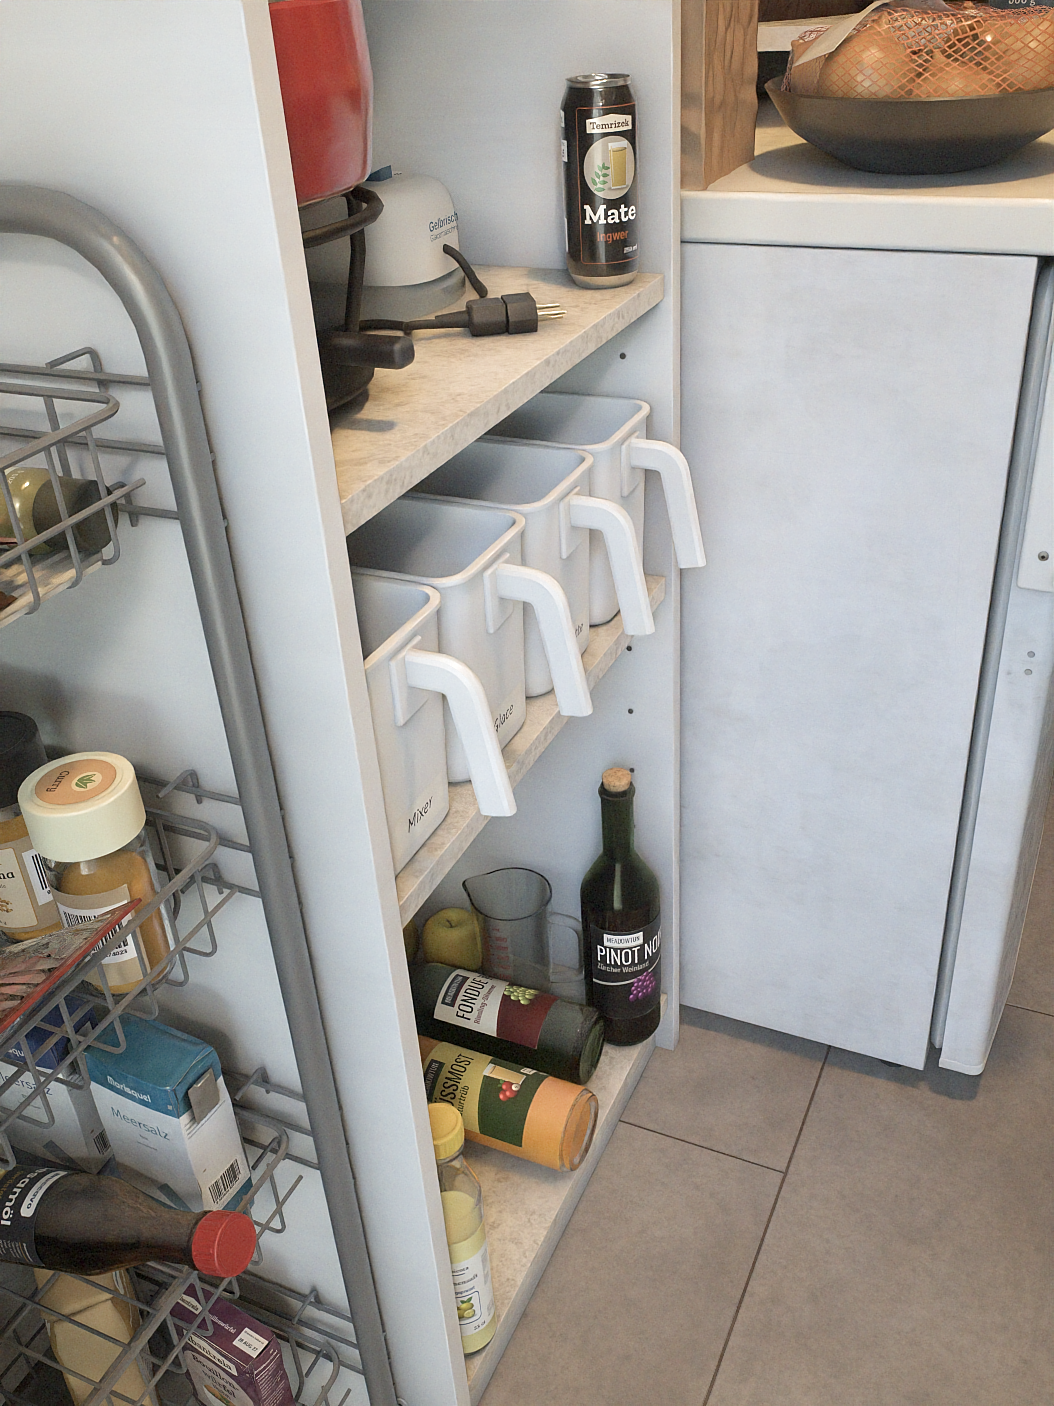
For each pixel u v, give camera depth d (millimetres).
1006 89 906
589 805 1236
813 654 1096
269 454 577
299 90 590
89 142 534
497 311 823
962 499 976
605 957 1200
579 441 1034
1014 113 878
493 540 841
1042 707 1039
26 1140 826
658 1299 1118
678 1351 1077
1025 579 973
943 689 1062
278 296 533
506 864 1324
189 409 553
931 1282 1117
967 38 886
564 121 870
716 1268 1140
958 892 1162
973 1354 1060
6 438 642
